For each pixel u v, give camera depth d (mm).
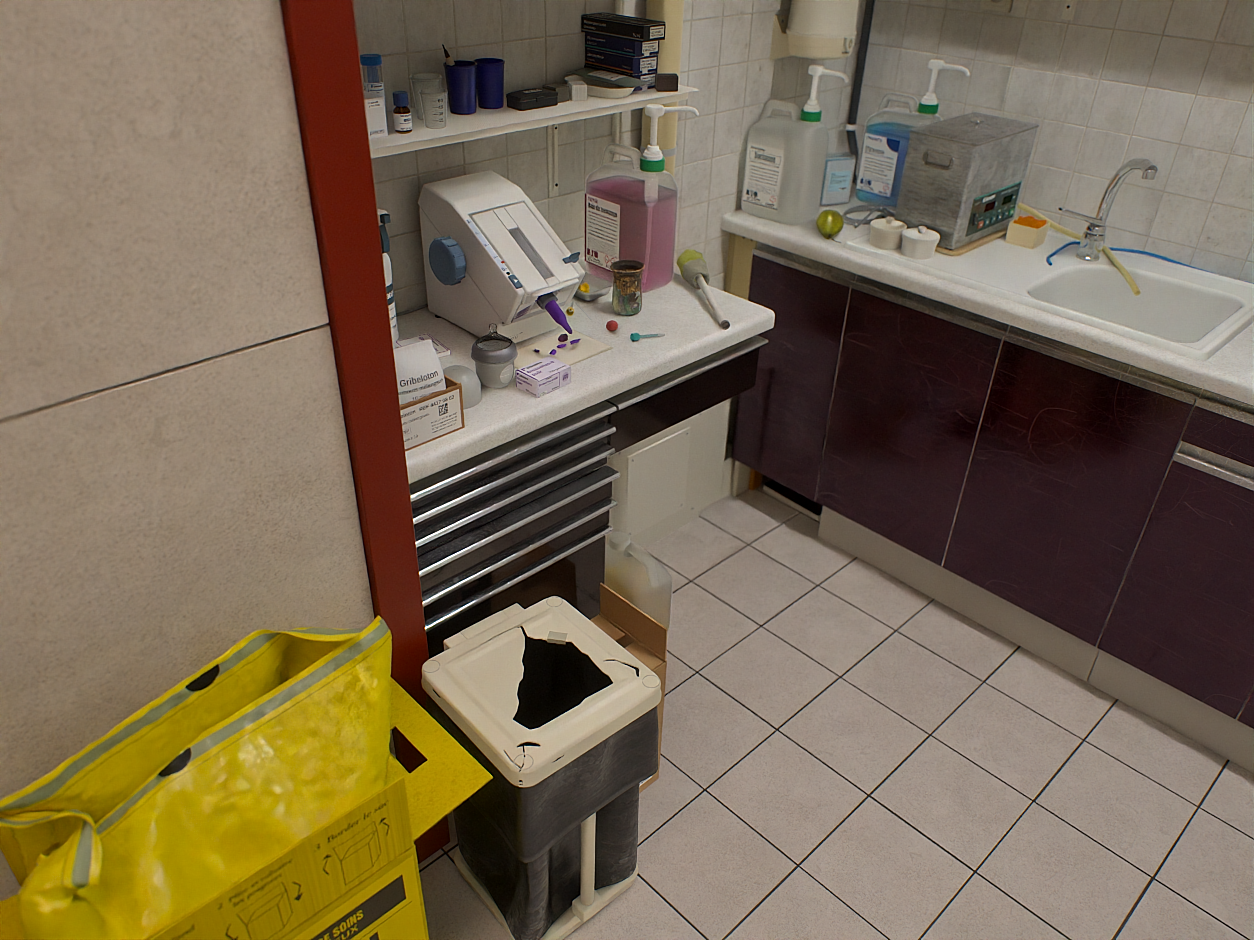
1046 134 2375
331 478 1332
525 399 1627
